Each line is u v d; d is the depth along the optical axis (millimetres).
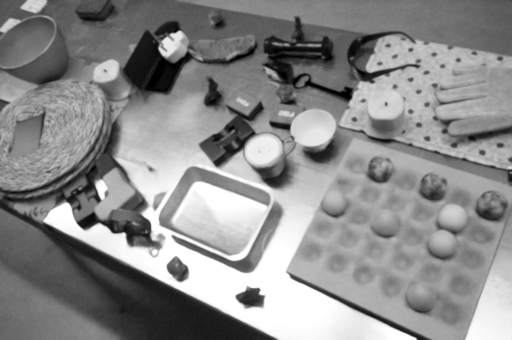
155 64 1181
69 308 1863
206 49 1157
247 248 827
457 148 870
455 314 729
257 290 799
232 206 928
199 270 878
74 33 1345
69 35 1346
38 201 1058
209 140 1000
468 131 836
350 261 794
